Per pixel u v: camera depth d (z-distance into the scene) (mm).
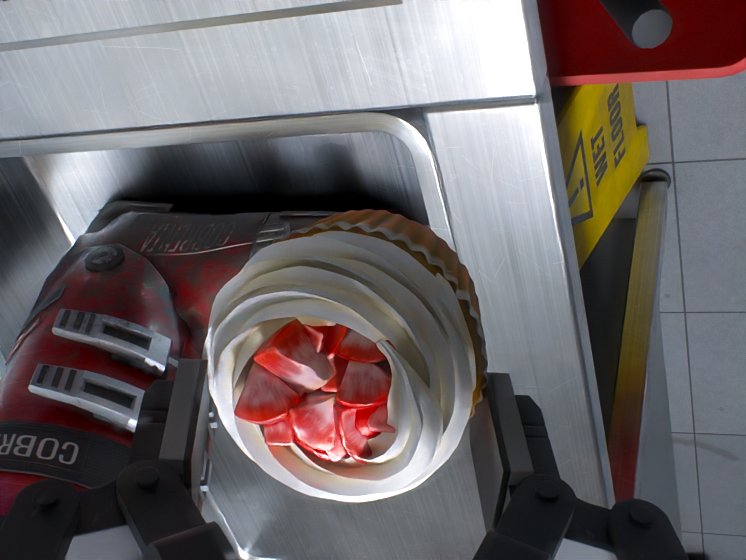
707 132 1459
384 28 509
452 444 228
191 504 194
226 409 234
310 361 219
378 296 213
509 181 550
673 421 1860
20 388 625
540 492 204
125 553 199
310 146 727
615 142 1368
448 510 969
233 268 698
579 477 696
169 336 664
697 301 1664
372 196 741
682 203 1549
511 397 233
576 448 677
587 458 681
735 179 1497
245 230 722
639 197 1480
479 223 574
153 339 637
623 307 1438
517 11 484
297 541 1078
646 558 193
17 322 803
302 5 513
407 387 214
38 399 610
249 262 232
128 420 585
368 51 520
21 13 564
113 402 588
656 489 1420
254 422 223
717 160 1484
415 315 217
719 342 1708
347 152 721
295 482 236
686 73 1085
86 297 683
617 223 1589
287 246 225
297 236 230
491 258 589
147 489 197
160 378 632
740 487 1928
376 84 532
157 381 233
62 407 601
